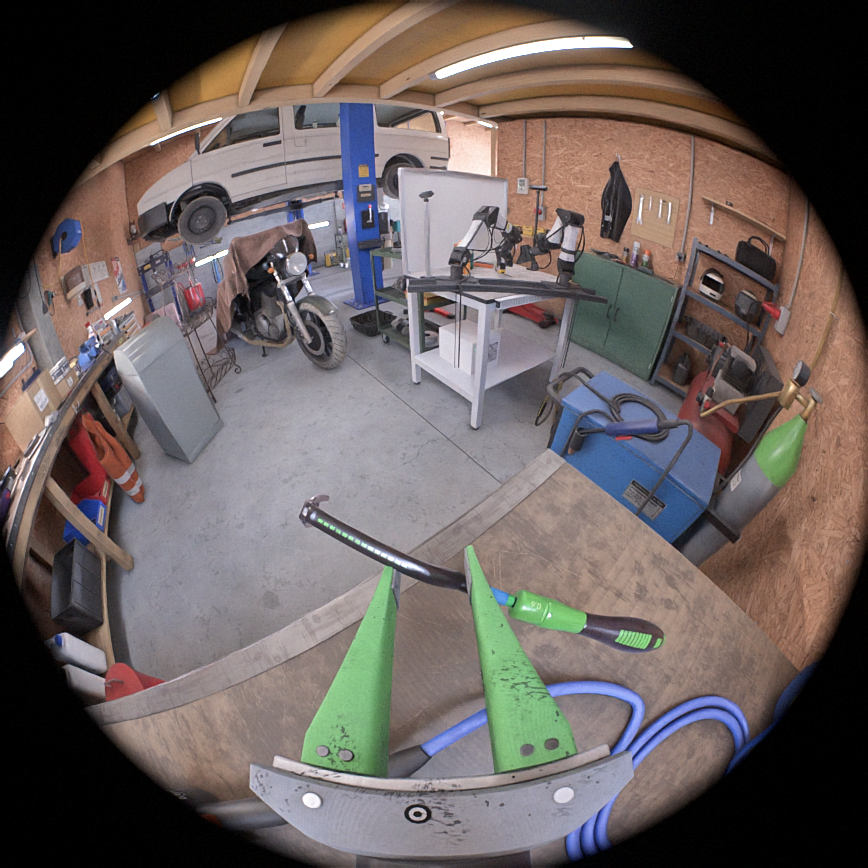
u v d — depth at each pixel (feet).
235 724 0.431
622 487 2.417
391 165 9.935
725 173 2.337
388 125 10.933
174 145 5.803
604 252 6.825
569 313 5.379
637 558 0.851
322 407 6.200
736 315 4.072
